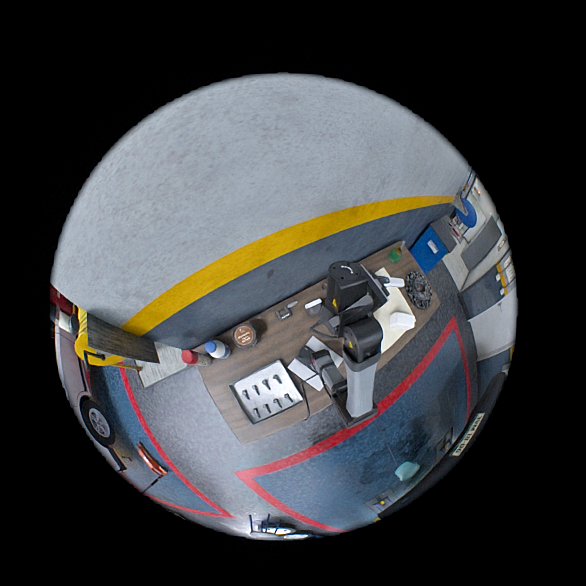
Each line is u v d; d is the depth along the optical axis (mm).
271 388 779
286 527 612
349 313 306
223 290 560
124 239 198
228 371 803
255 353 831
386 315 883
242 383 784
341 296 293
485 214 1098
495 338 938
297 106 124
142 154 90
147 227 220
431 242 1158
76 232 72
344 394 449
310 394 772
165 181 170
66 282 97
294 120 159
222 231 349
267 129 168
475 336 1599
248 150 200
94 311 236
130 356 370
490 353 1060
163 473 954
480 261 1551
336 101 106
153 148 96
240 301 695
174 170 163
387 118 128
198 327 686
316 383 777
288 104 116
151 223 220
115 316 318
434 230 1041
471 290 1504
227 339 850
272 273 635
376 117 137
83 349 254
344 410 395
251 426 719
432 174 392
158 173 147
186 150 141
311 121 167
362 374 311
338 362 805
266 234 435
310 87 66
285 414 742
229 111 103
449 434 1101
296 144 219
